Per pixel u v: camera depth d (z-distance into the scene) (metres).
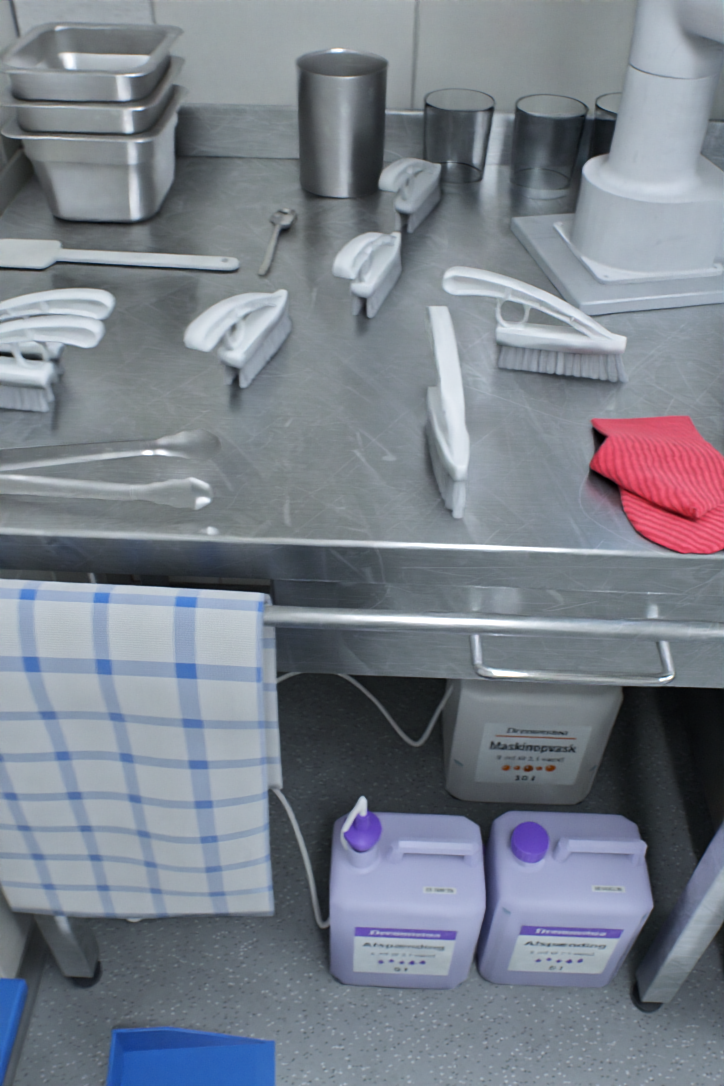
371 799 1.456
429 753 1.521
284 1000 1.230
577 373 0.757
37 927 1.221
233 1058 1.173
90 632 0.582
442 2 1.007
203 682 0.599
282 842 1.400
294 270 0.897
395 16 1.019
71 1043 1.185
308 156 1.008
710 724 1.312
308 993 1.237
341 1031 1.202
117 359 0.775
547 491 0.656
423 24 1.023
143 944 1.282
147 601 0.580
